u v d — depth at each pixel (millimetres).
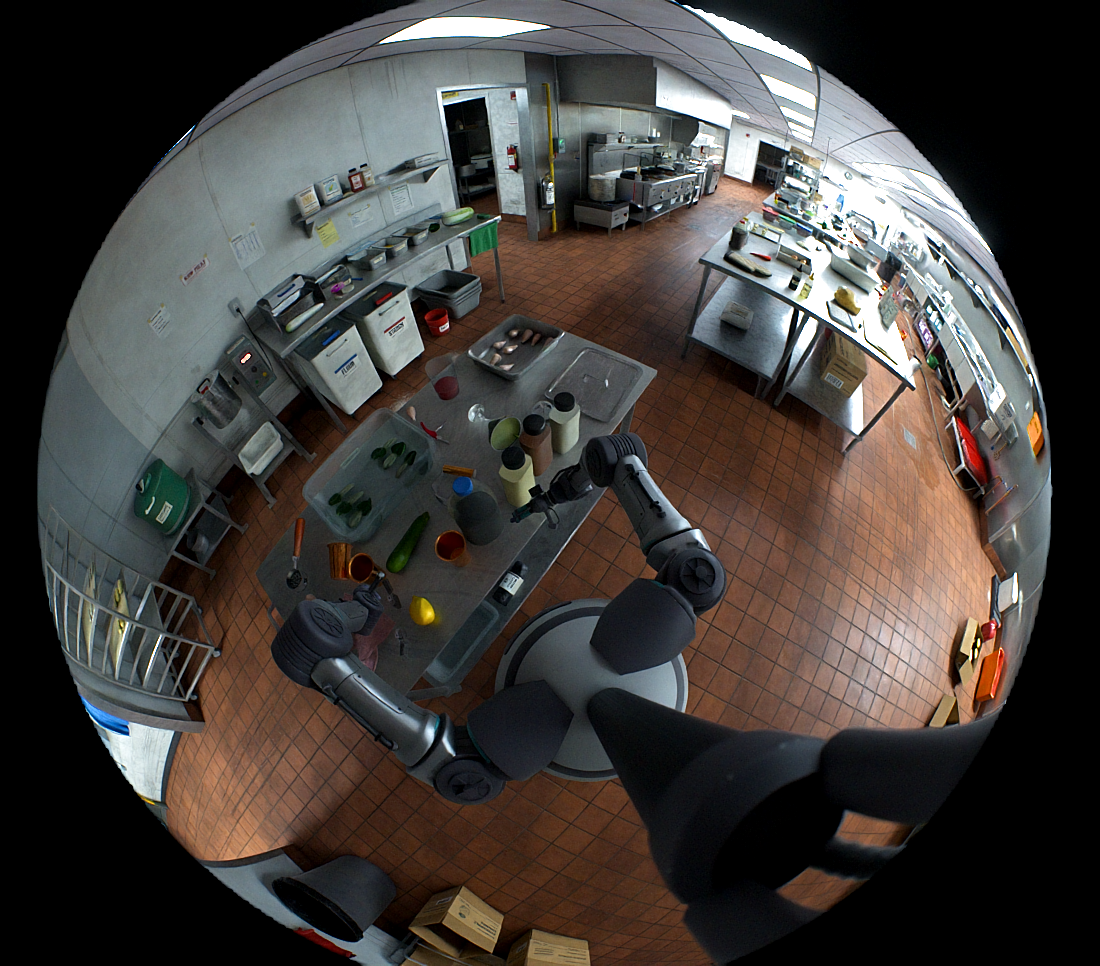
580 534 1893
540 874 993
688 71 1500
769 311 2544
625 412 1135
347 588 887
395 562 869
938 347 2630
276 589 883
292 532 978
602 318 2816
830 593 1601
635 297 2992
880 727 1096
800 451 2088
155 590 1587
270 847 820
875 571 1615
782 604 1615
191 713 1173
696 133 3877
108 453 939
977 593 1262
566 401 903
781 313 2543
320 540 961
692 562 398
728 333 2340
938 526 1675
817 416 2242
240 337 1544
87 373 524
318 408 2503
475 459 1072
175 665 1378
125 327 741
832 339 1998
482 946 469
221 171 694
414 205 2204
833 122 1008
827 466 2019
